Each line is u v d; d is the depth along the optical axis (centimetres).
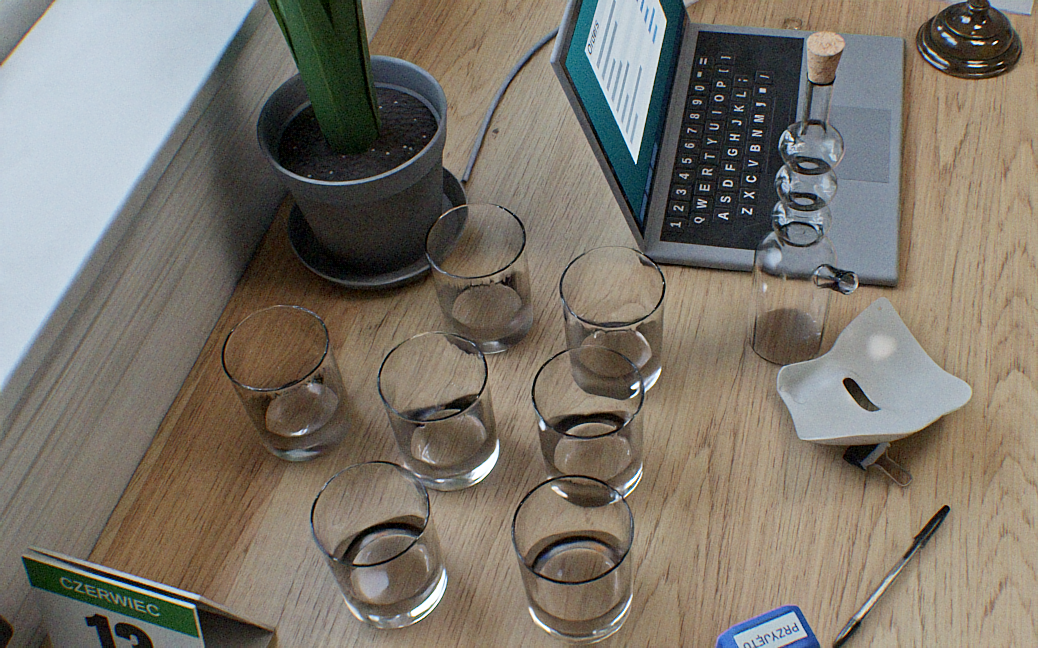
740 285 107.5
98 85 93.9
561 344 104.6
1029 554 89.9
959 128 118.1
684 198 112.1
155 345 99.6
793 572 90.1
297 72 116.6
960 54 121.9
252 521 95.6
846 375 98.3
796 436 97.4
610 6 105.3
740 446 97.2
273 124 105.2
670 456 97.0
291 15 89.9
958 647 85.8
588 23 100.0
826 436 93.5
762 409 99.2
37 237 84.1
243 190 109.9
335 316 108.1
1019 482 93.6
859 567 90.0
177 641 79.8
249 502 96.7
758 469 95.8
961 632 86.5
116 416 95.7
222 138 104.7
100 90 93.5
